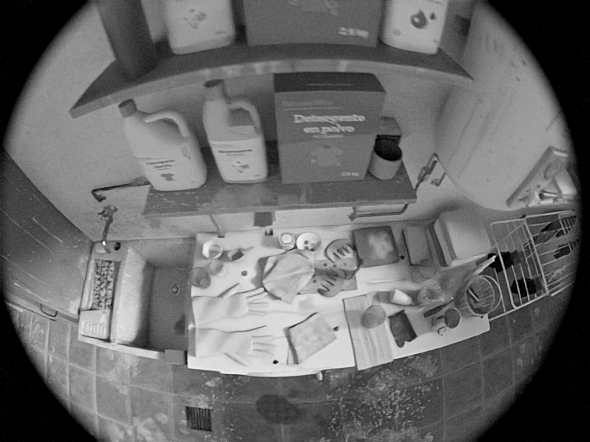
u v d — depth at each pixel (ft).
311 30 1.119
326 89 1.461
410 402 4.632
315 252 3.676
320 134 1.765
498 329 5.232
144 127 1.653
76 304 3.398
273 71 1.117
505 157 1.241
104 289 3.708
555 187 2.099
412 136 2.476
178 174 2.031
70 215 3.397
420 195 3.407
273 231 3.966
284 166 2.028
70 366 4.943
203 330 3.136
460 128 1.500
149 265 4.718
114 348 3.105
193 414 4.688
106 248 3.061
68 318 3.833
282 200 2.128
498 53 0.888
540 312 5.142
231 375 5.302
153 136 1.708
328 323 3.210
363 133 1.763
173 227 3.866
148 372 5.218
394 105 2.150
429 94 2.001
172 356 3.028
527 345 4.696
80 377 4.813
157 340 4.110
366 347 2.992
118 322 3.380
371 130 1.737
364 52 1.126
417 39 1.101
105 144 2.294
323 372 5.297
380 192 2.137
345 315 3.253
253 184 2.227
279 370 2.902
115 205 3.267
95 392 4.648
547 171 1.031
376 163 2.065
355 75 1.567
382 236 3.772
